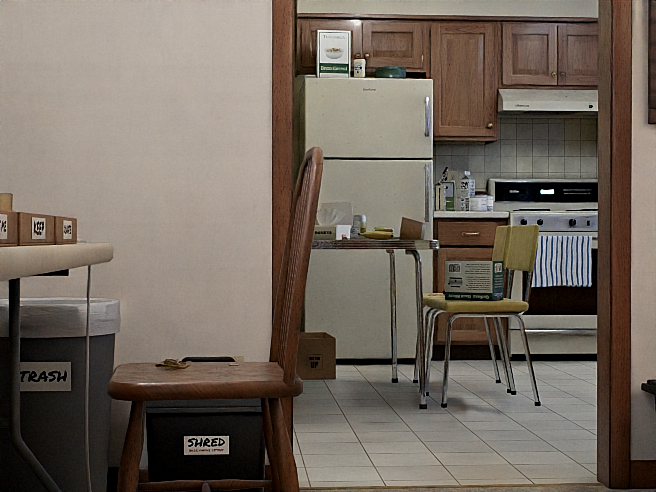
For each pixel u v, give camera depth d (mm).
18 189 3395
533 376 5282
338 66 7069
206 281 3439
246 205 3446
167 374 2563
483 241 7147
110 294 3418
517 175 7782
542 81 7465
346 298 6931
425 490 3511
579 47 7482
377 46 7385
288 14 3440
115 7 3411
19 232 1785
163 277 3429
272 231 3442
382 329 6949
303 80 7675
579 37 7488
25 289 3399
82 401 3037
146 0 3418
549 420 4860
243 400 3131
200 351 3439
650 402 3544
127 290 3422
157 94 3423
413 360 7233
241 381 2441
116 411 3422
